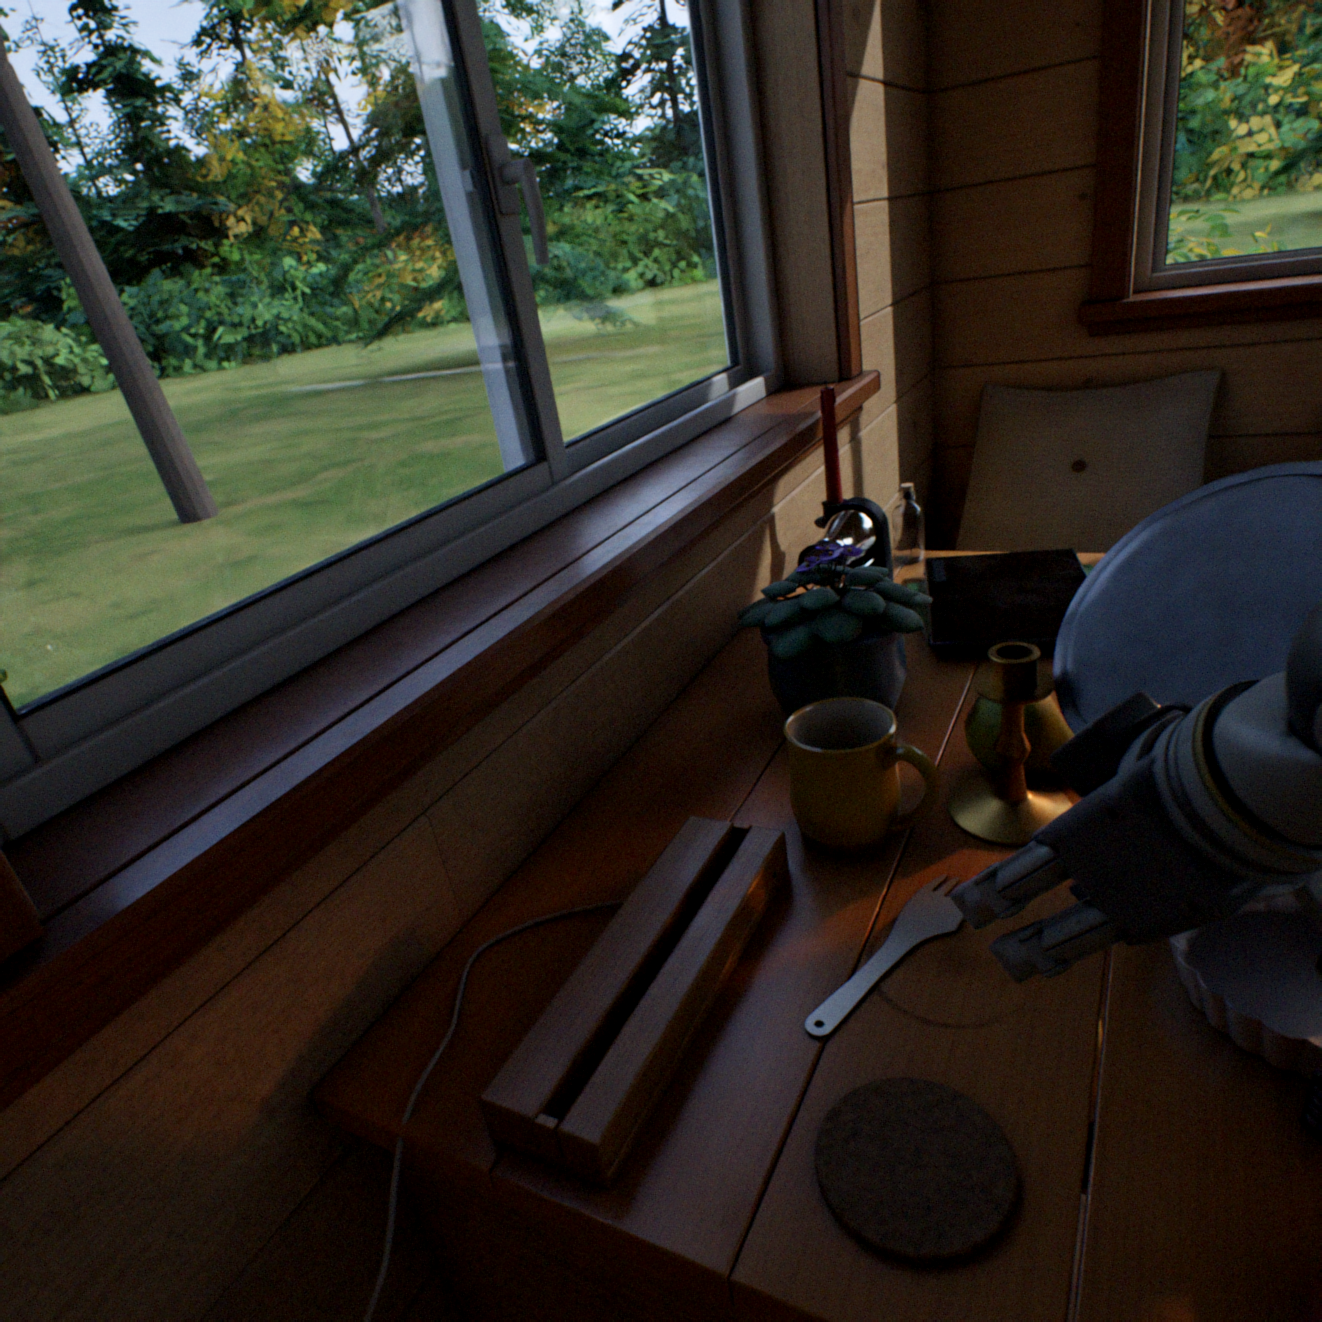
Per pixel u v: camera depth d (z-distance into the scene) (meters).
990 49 1.551
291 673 0.602
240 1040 0.490
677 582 0.906
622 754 0.837
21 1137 0.391
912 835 0.661
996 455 1.739
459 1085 0.521
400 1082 0.529
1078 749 0.340
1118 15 1.436
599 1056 0.504
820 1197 0.427
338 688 0.573
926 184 1.667
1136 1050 0.470
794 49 1.133
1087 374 1.716
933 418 1.876
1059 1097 0.453
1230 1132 0.422
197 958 0.462
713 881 0.625
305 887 0.521
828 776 0.618
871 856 0.647
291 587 0.614
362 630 0.654
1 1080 0.346
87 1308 0.423
